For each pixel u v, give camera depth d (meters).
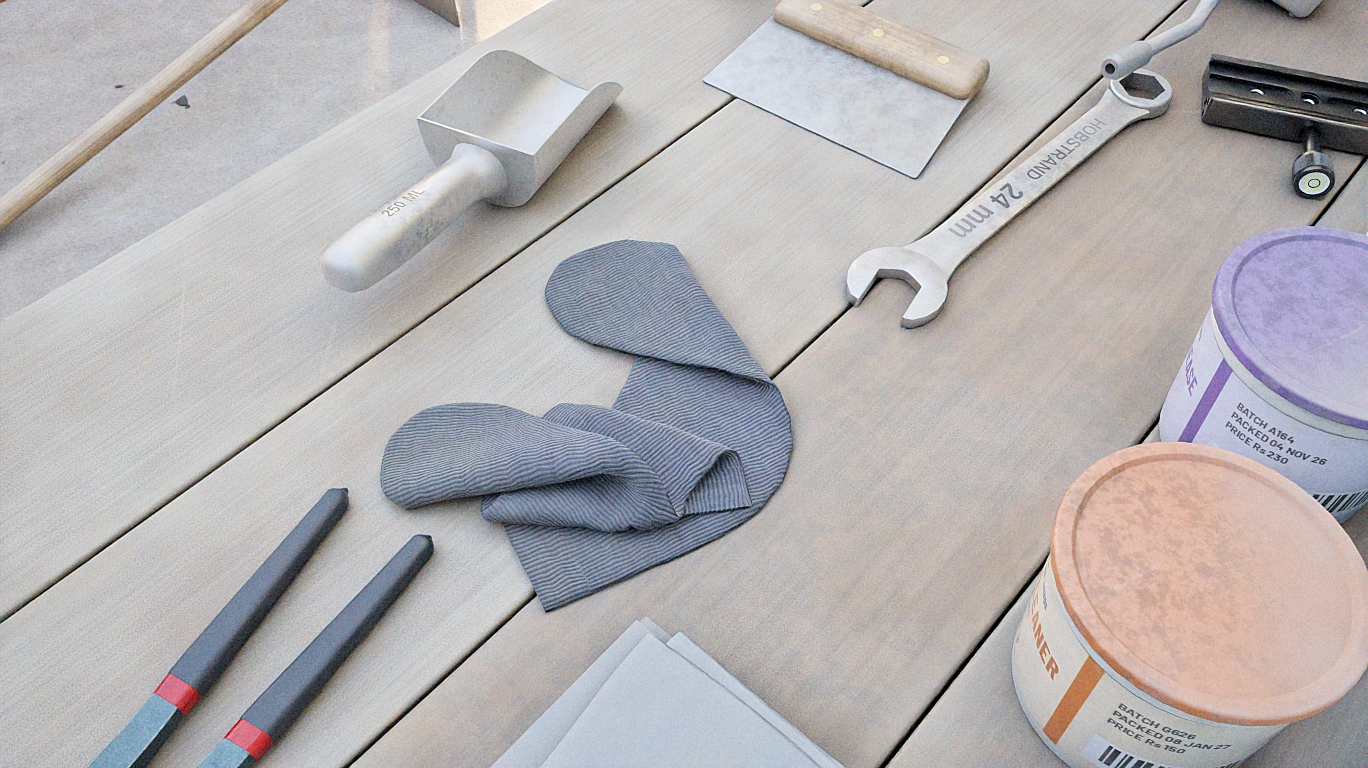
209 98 2.078
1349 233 0.517
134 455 0.541
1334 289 0.498
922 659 0.487
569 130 0.635
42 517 0.519
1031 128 0.705
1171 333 0.604
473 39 2.206
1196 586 0.407
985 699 0.477
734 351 0.572
